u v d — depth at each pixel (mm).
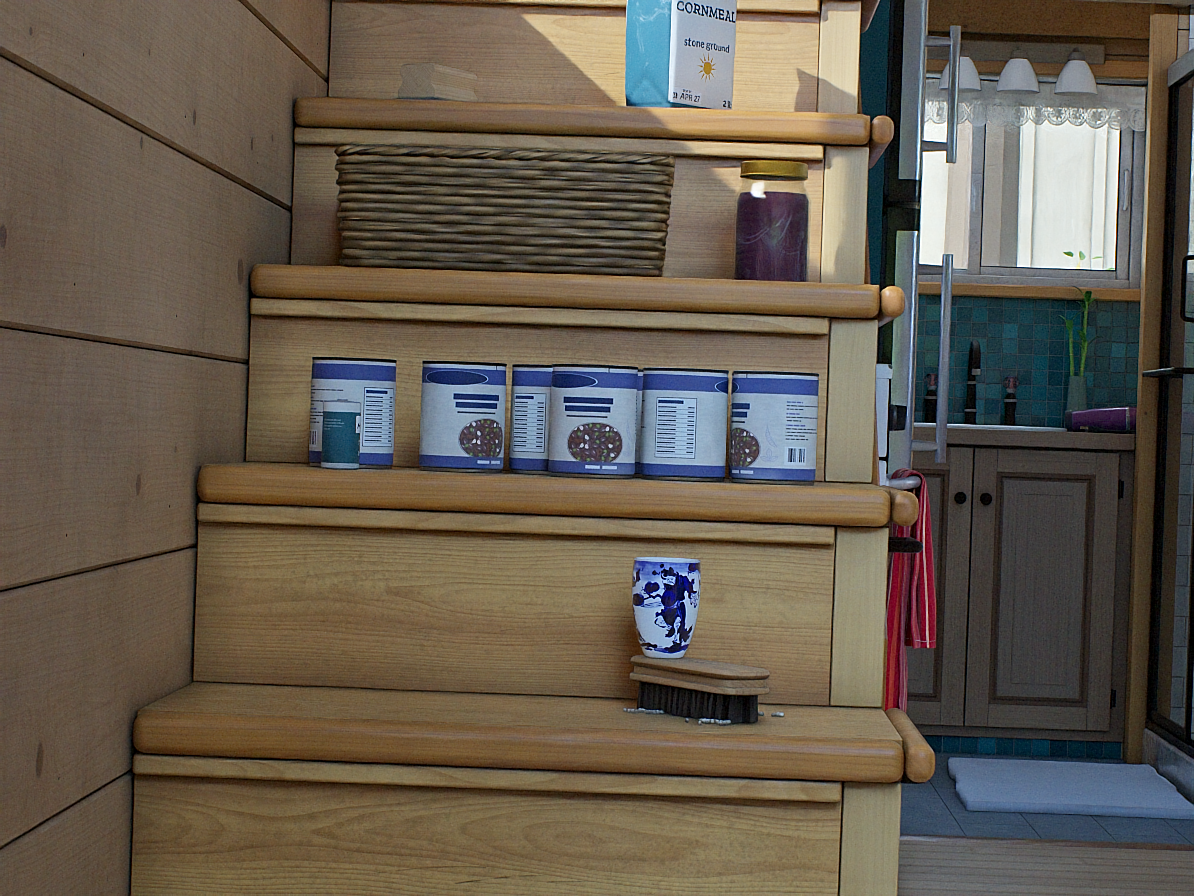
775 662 2548
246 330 2815
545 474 2651
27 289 1890
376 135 3065
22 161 1863
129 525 2263
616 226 2828
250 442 2823
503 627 2555
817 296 2782
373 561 2559
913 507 2524
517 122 3051
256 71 2816
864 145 3065
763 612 2548
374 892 2300
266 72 2880
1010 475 7463
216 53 2583
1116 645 7472
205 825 2304
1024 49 7885
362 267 2806
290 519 2548
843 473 2802
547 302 2794
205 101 2535
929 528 4707
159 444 2378
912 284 5123
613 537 2552
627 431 2583
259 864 2302
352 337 2819
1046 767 7118
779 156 3052
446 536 2557
